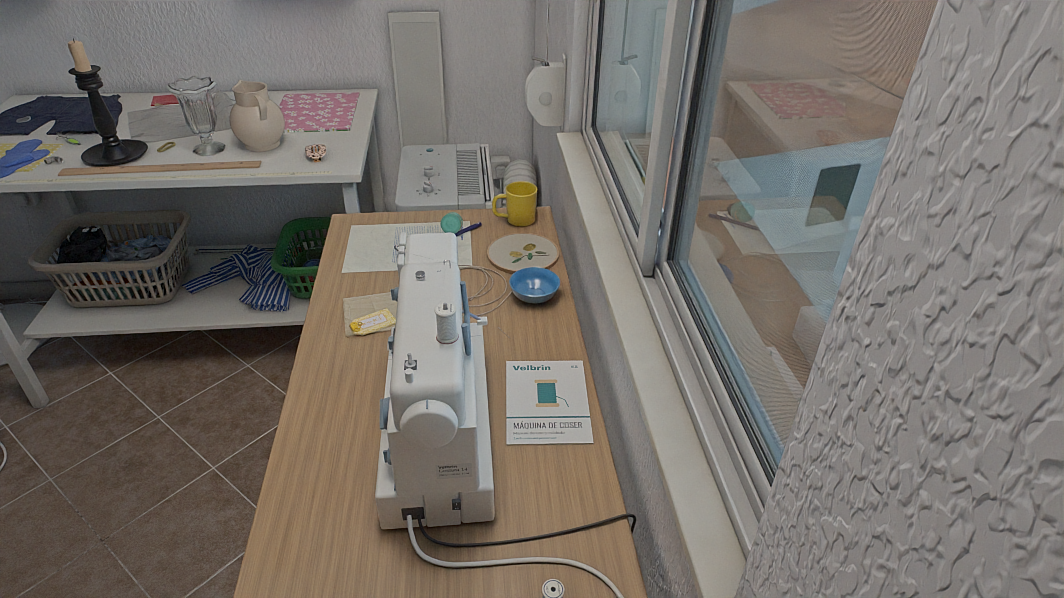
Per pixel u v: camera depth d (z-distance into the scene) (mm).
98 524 1914
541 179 2319
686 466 868
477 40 2321
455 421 887
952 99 370
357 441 1192
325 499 1096
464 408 925
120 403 2279
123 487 2013
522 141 2548
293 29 2245
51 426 2196
